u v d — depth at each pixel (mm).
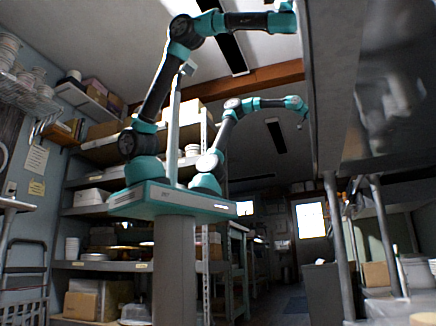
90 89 2432
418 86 557
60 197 2164
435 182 1192
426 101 616
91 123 2719
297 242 5998
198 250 1847
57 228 2045
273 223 6360
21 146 1895
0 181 1697
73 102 2433
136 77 2606
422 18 385
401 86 558
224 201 1084
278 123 3551
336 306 1577
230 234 2147
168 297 853
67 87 2210
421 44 437
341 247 914
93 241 2283
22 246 1770
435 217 1573
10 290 1554
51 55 2194
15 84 1653
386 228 1011
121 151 945
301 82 2794
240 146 4298
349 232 2124
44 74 2039
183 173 2101
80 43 2105
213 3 1800
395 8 368
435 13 377
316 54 434
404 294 1005
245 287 2297
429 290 1235
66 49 2149
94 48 2178
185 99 2774
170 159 1143
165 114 2119
